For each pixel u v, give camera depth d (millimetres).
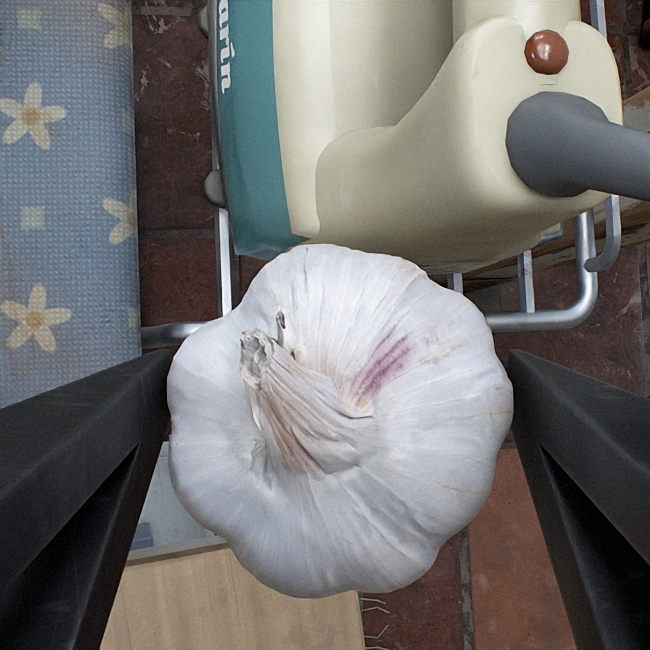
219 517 127
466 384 124
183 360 132
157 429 139
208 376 127
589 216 360
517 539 1268
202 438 125
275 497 119
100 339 308
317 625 376
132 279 318
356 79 267
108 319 309
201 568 367
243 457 119
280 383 110
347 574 126
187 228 1199
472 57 197
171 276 1188
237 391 122
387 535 123
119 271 313
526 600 1265
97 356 307
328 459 114
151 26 1205
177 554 373
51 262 306
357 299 124
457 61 200
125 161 318
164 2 1210
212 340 132
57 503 101
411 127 223
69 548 118
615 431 105
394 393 119
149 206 1189
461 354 127
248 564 129
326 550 122
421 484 119
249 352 113
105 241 311
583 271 359
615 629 109
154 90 1200
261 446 117
